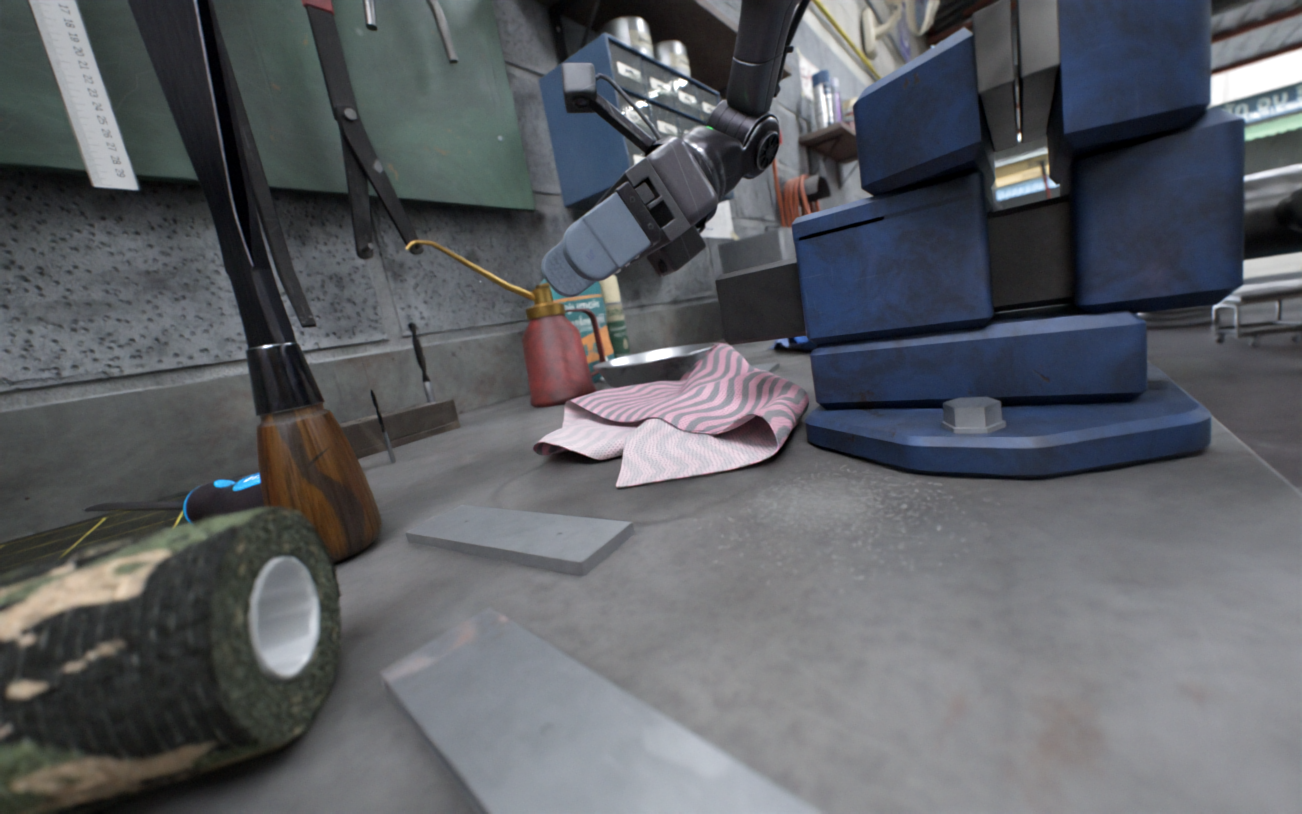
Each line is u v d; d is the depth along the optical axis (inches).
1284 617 3.72
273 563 4.42
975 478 7.06
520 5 30.68
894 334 8.95
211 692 3.47
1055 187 558.59
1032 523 5.63
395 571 7.48
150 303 17.09
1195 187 6.32
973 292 7.97
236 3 18.37
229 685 3.60
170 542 3.95
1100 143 6.39
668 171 12.28
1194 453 6.62
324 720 4.49
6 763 3.18
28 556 11.84
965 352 8.24
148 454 16.76
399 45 23.19
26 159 14.31
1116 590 4.32
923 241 8.22
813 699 3.75
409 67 23.53
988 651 3.91
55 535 13.62
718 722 3.70
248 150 17.00
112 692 3.31
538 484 10.66
